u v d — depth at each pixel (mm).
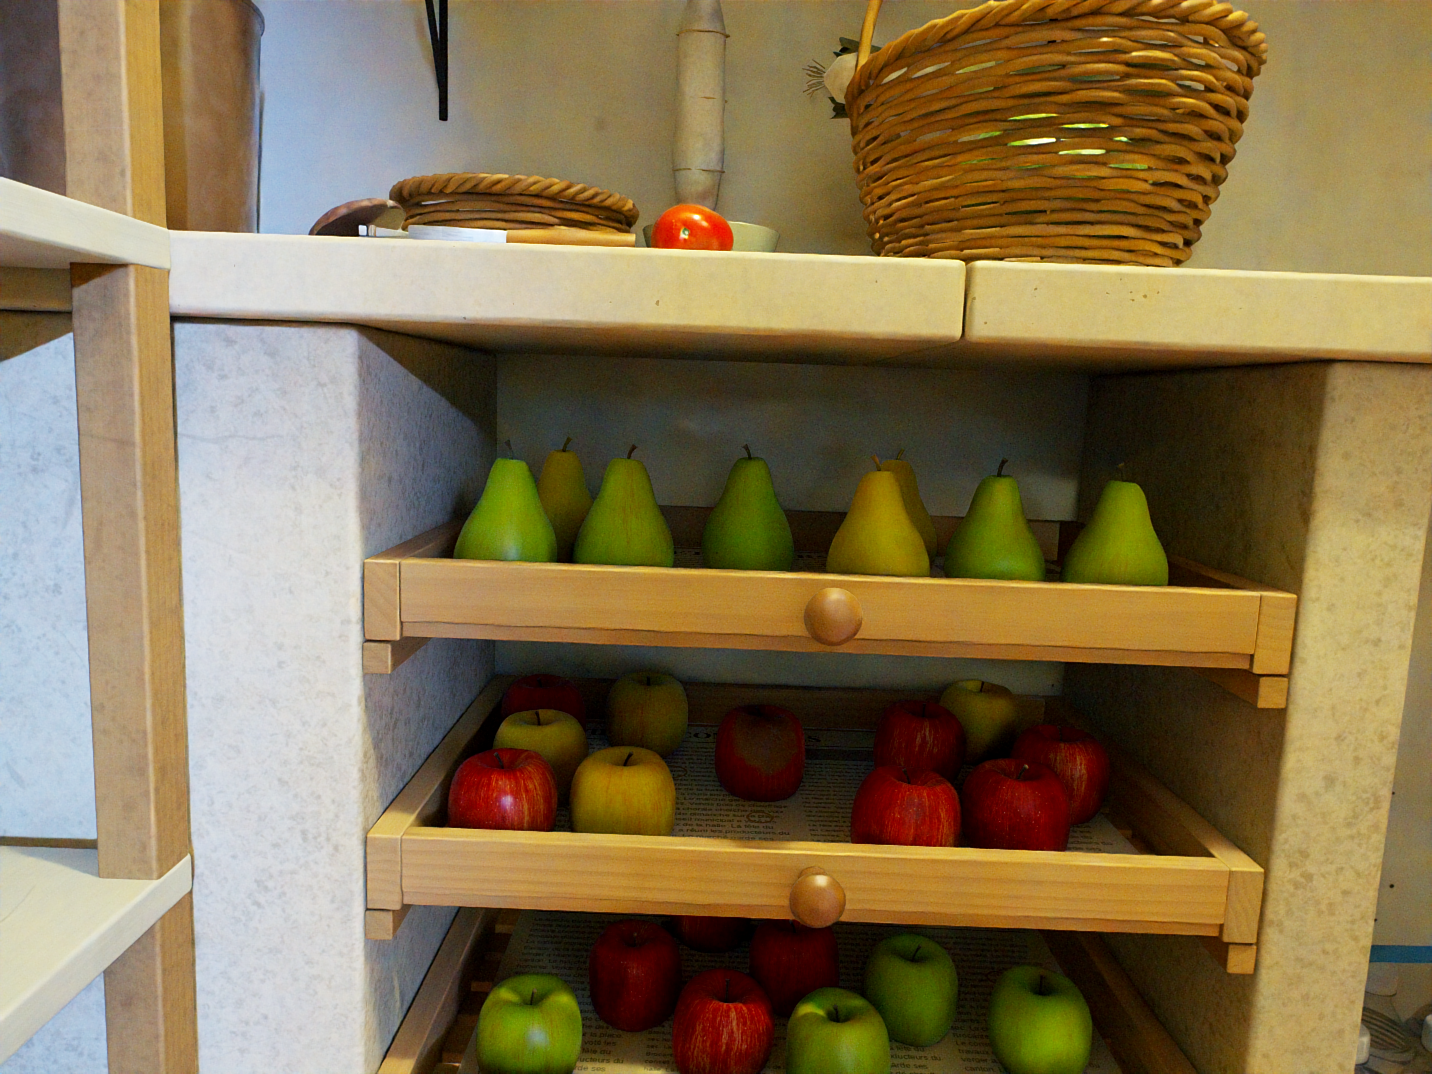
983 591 584
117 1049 556
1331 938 608
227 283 536
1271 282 532
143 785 535
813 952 772
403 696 680
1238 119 612
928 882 608
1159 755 757
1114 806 780
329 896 609
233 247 534
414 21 899
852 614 554
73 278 500
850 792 797
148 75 506
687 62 837
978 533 650
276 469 574
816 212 918
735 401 942
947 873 607
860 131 690
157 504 529
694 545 929
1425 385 563
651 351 786
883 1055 672
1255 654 588
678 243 635
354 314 538
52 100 655
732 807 759
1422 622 965
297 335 564
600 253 533
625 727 843
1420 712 977
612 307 536
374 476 605
